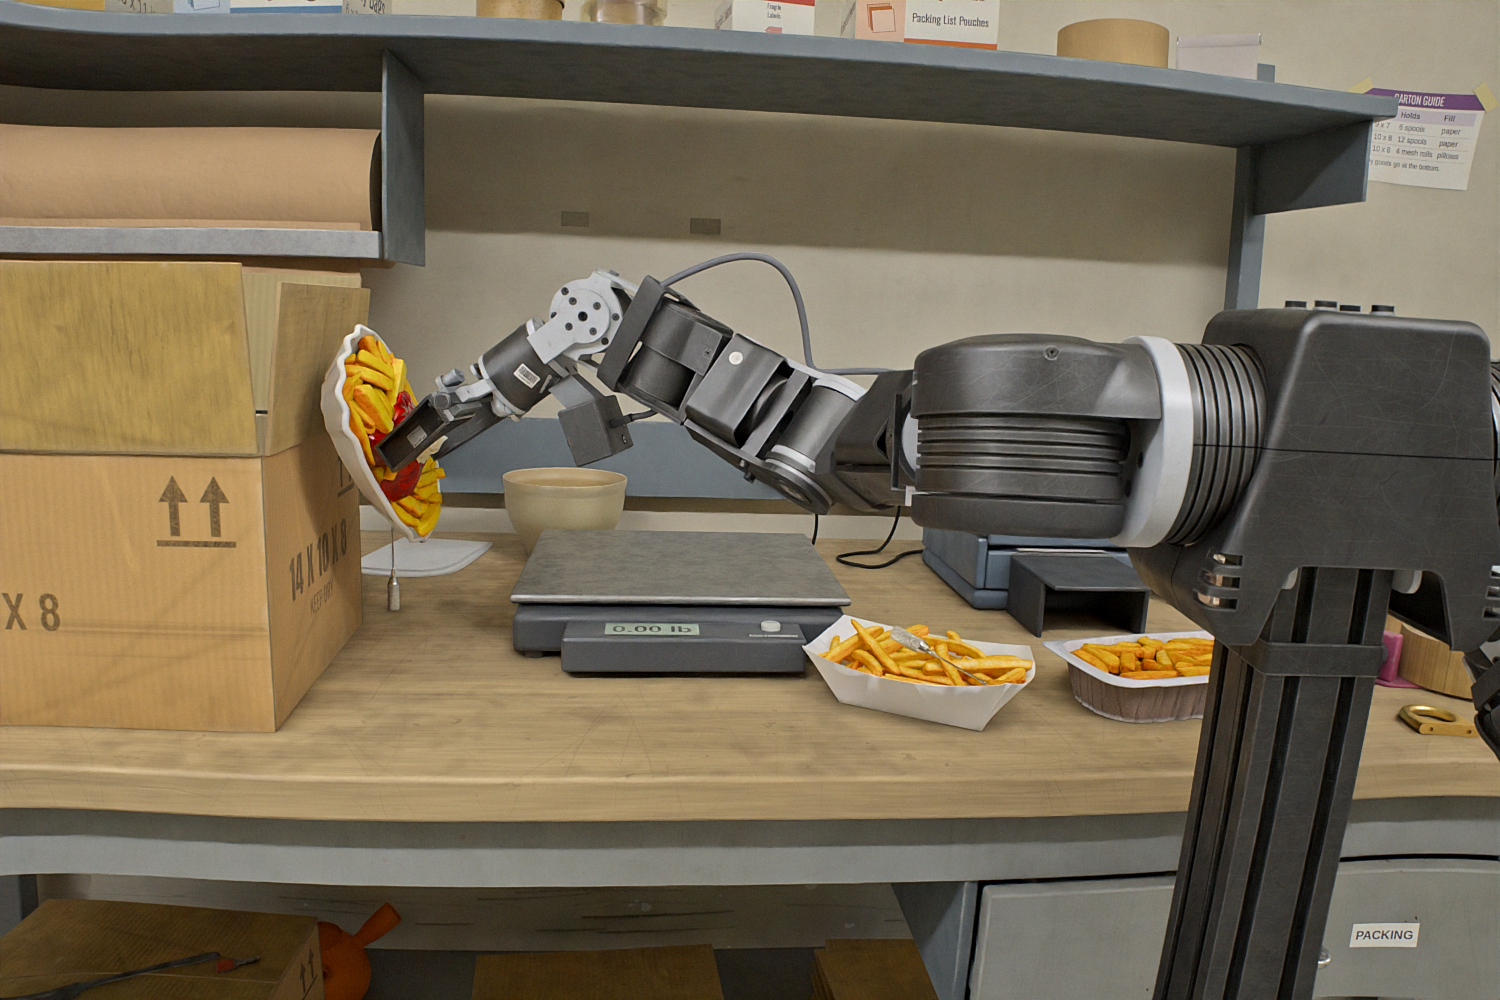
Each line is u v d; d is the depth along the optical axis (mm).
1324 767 477
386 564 1193
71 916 1153
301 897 1505
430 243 1352
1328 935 779
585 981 1169
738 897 1566
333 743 717
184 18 984
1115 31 1141
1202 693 812
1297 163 1274
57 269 628
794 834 733
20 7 970
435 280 1361
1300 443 417
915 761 726
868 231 1399
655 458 1390
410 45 1042
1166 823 759
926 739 765
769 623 892
